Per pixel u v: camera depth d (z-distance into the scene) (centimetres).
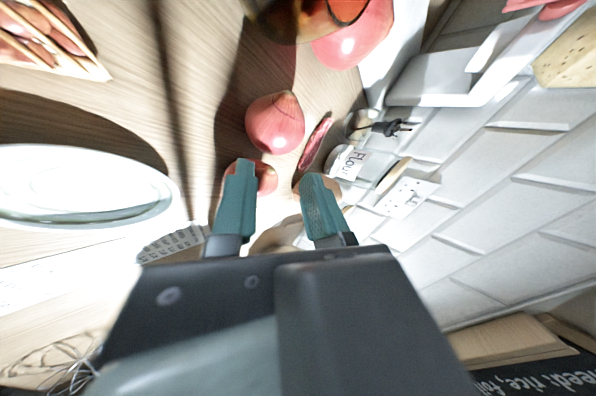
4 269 10.6
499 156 26.1
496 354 25.7
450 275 33.0
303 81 17.1
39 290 12.9
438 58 25.0
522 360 23.9
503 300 28.3
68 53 6.9
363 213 43.0
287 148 15.0
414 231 35.7
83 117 8.8
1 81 6.7
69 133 8.8
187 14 8.9
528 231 25.5
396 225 38.0
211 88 11.9
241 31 11.0
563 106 21.7
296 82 16.6
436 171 31.9
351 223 45.9
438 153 31.0
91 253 13.7
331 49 13.2
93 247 13.5
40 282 12.5
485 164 27.2
